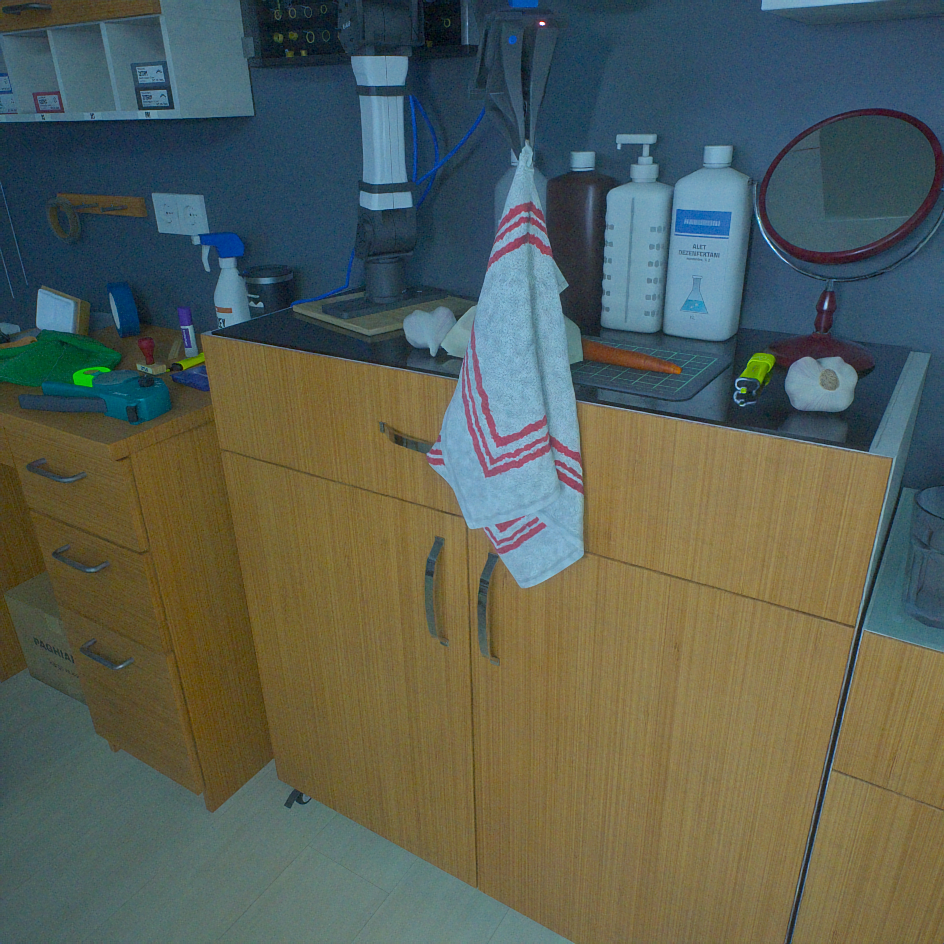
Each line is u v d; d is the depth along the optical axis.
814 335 0.940
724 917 1.024
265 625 1.350
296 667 1.347
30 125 1.814
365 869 1.417
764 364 0.898
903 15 0.856
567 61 1.111
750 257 1.077
